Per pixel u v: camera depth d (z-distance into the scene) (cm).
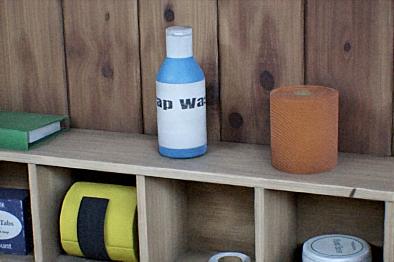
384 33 142.4
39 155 151.5
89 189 156.3
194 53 154.2
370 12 142.4
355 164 142.9
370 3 142.0
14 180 171.8
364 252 142.1
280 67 149.5
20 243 160.6
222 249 159.8
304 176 138.6
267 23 148.5
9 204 159.4
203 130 148.0
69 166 149.8
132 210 151.6
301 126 137.7
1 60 167.9
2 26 166.2
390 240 133.7
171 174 143.6
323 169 139.7
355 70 145.3
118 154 150.7
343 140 148.6
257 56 150.4
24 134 153.4
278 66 149.6
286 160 139.8
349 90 146.4
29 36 164.7
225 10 150.6
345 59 145.4
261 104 152.1
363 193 133.3
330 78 147.0
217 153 149.8
